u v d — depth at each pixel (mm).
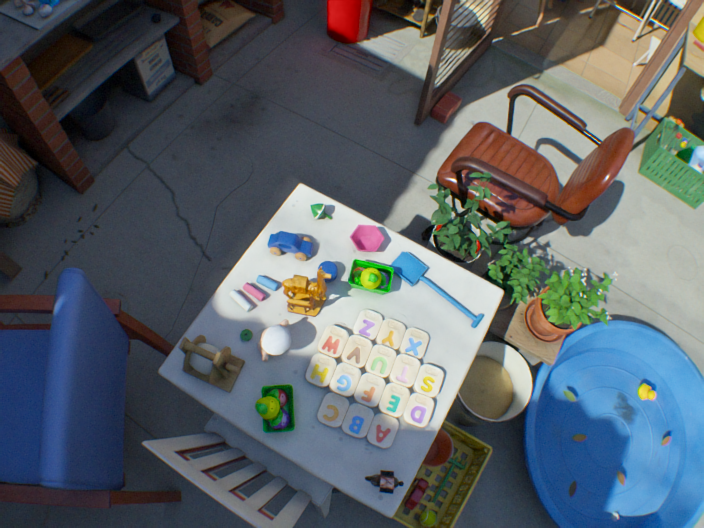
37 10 1470
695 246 2307
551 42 2964
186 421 1743
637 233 2303
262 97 2500
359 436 1099
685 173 2287
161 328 1897
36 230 2046
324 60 2666
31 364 1308
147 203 2153
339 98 2531
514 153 1833
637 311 2100
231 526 1588
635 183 2457
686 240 2319
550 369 1724
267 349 1102
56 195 2140
